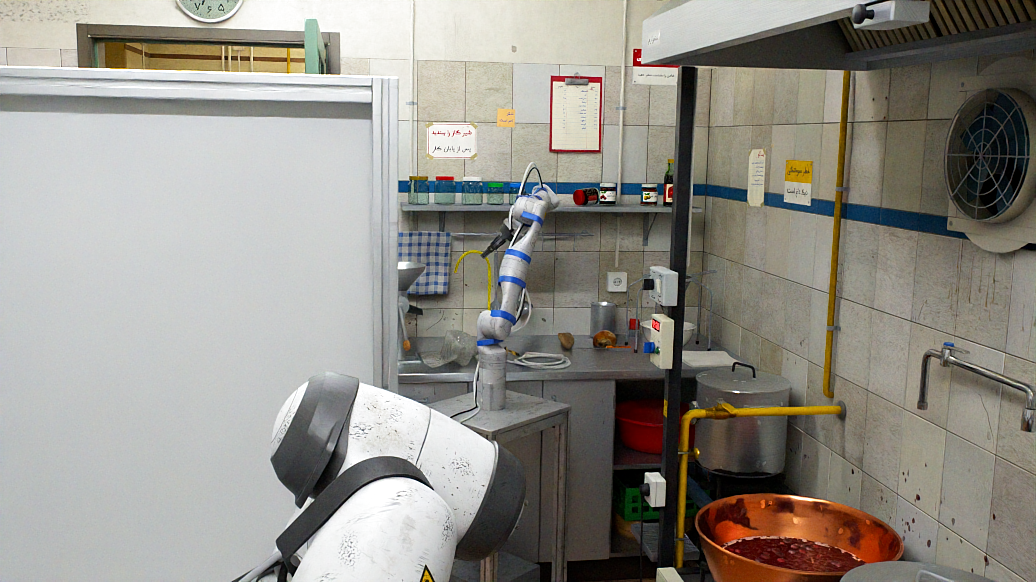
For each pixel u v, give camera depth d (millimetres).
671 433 2949
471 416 3137
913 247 2643
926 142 2580
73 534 1539
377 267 1507
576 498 3679
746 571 2475
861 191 2920
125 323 1503
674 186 2861
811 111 3245
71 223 1470
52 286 1479
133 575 1562
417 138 4038
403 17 3956
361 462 709
